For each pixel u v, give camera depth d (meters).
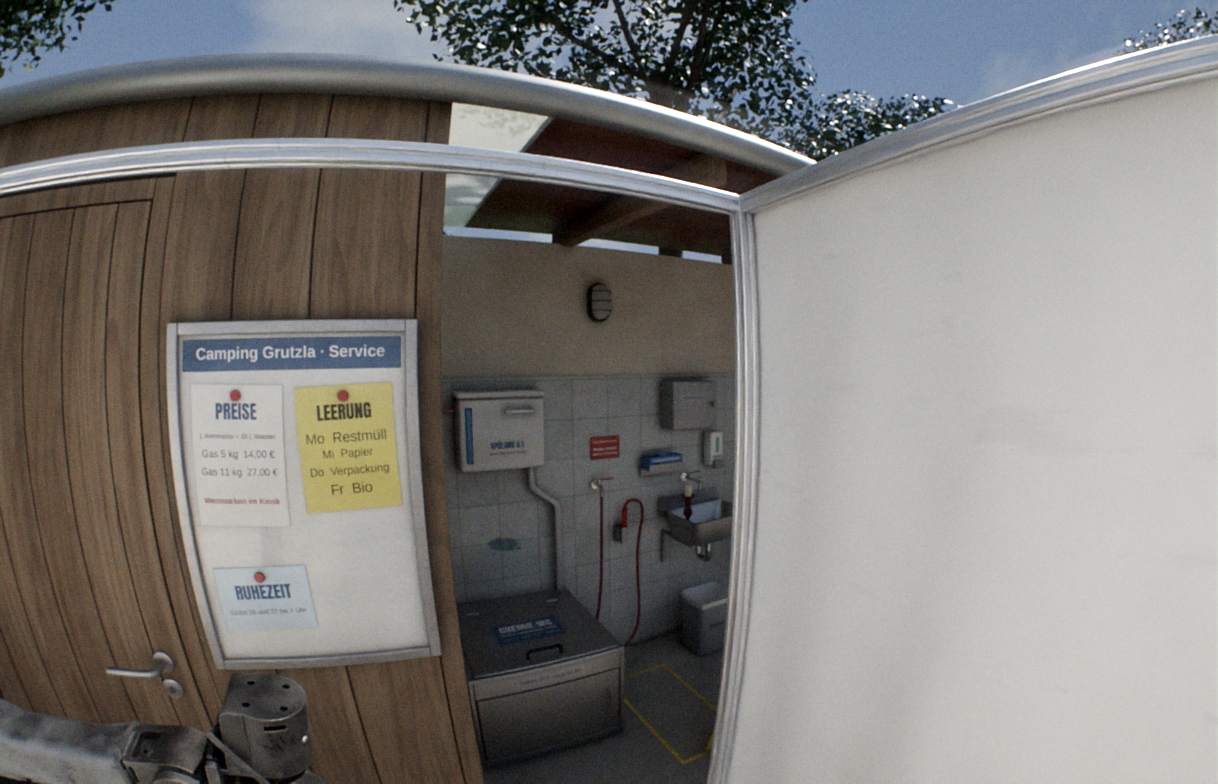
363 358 0.822
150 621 0.610
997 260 0.270
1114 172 0.175
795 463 0.481
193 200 0.664
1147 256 0.164
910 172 0.335
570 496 2.403
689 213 2.035
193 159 0.274
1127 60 0.130
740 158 1.174
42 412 0.515
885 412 0.377
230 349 0.707
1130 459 0.180
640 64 5.871
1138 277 0.172
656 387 2.618
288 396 0.759
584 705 1.699
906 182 0.340
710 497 2.786
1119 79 0.140
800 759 0.421
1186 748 0.083
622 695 1.780
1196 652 0.106
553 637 1.834
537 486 2.326
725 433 2.841
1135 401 0.179
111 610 0.567
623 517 2.471
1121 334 0.187
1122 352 0.187
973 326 0.295
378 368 0.835
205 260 0.686
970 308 0.297
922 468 0.342
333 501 0.793
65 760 0.123
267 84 0.674
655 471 2.494
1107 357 0.197
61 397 0.540
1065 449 0.225
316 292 0.789
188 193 0.658
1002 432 0.272
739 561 0.515
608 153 1.363
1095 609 0.187
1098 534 0.196
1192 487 0.136
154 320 0.641
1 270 0.445
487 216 2.129
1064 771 0.166
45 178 0.203
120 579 0.587
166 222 0.641
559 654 1.701
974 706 0.255
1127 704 0.141
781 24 7.005
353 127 0.800
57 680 0.461
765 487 0.518
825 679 0.412
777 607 0.495
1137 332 0.176
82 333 0.563
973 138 0.271
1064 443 0.226
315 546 0.777
